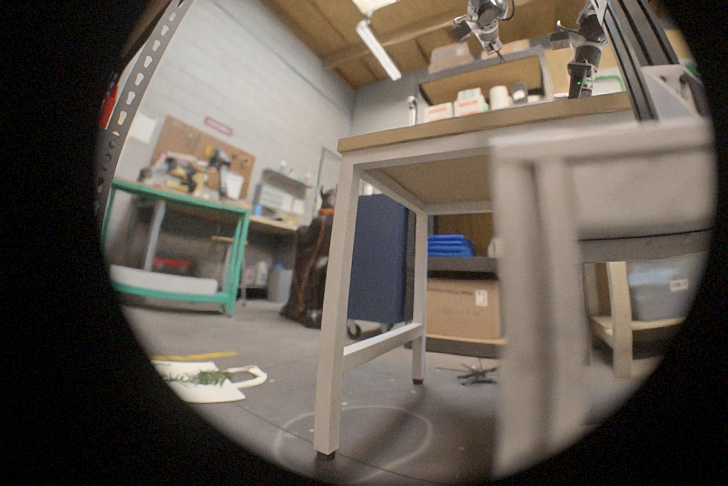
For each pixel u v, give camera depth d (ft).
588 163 0.471
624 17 1.094
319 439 1.551
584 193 0.458
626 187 0.434
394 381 3.137
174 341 3.484
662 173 0.416
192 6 9.610
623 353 2.812
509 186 0.505
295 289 7.009
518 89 5.596
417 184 2.978
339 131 18.223
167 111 8.791
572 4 12.977
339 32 15.694
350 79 19.812
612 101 1.522
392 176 2.769
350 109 19.691
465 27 2.196
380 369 3.555
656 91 0.908
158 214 6.539
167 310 5.565
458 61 6.766
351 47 16.632
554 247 0.443
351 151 2.229
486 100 7.347
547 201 0.471
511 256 0.464
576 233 0.514
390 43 15.176
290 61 14.698
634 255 1.308
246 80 12.031
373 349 2.180
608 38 1.277
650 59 1.001
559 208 0.460
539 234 0.479
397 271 5.169
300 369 3.290
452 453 1.676
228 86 11.164
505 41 15.851
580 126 1.587
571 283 0.416
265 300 10.245
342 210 2.070
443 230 6.749
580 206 0.454
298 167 14.570
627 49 1.113
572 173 0.476
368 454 1.638
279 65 13.945
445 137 1.928
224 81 10.998
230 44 11.315
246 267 10.102
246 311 7.237
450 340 4.469
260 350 3.883
